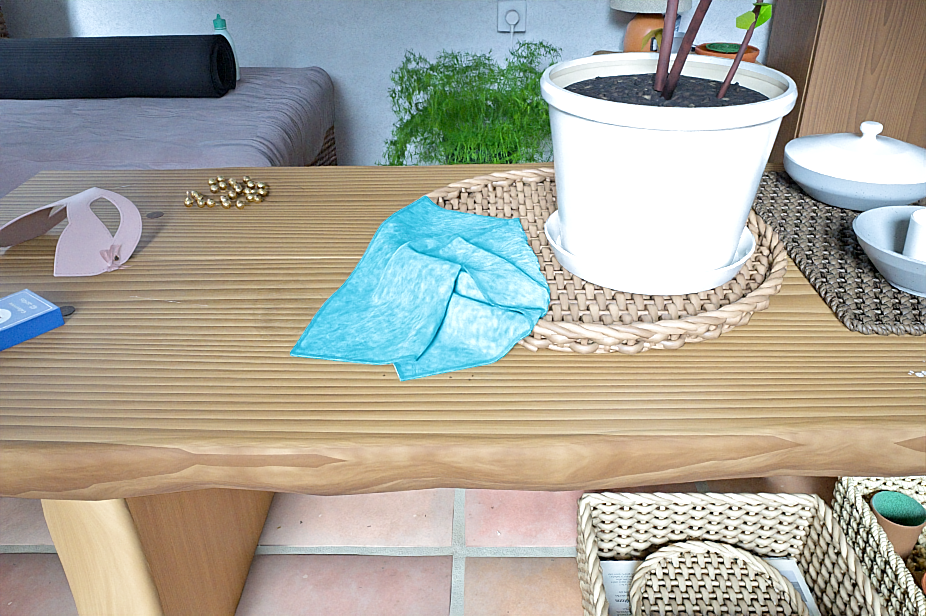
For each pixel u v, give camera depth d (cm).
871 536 106.6
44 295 81.2
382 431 60.9
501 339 69.1
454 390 65.7
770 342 71.9
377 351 70.6
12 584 115.8
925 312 74.4
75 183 110.9
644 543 115.3
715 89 77.7
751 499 111.3
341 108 246.1
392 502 130.3
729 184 70.3
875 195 91.5
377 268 81.4
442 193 98.0
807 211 96.4
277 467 60.6
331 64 239.4
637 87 79.0
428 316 71.2
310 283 83.0
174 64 184.2
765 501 111.0
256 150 161.1
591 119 68.3
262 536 123.9
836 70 198.1
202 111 181.8
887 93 200.7
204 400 64.7
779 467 64.4
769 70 77.2
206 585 99.3
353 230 95.5
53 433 61.0
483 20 232.4
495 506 129.3
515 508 128.8
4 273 85.7
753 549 115.7
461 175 112.5
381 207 101.9
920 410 62.7
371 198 104.8
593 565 100.2
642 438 60.4
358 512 128.4
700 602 104.7
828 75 197.9
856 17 191.7
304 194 106.3
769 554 116.1
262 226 96.8
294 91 201.8
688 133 66.2
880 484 116.3
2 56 187.5
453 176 112.1
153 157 159.0
